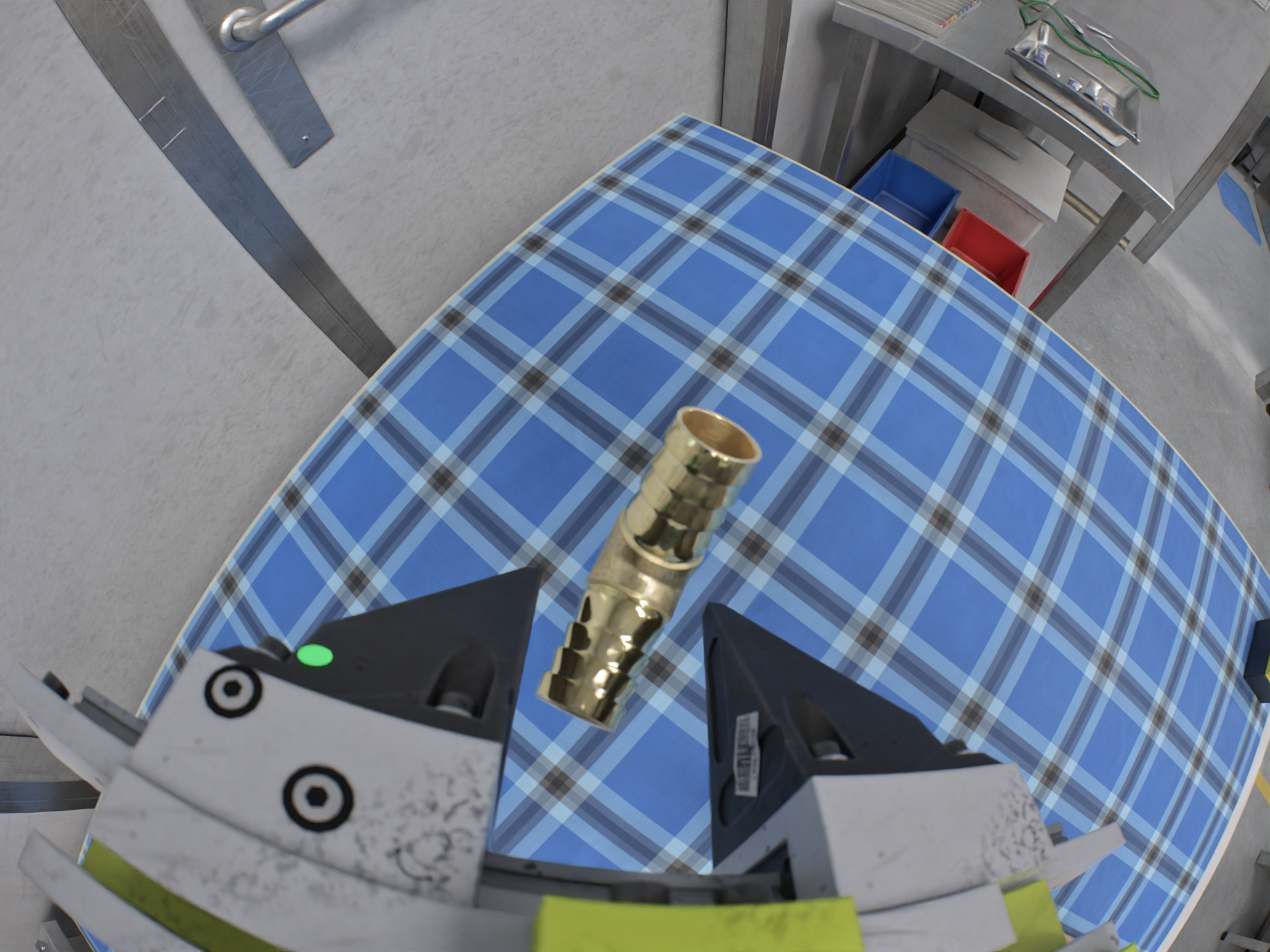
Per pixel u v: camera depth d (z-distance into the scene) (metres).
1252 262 1.368
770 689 0.085
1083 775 0.257
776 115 0.741
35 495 0.225
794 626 0.314
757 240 0.412
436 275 0.526
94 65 0.114
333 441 0.373
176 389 0.328
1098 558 0.309
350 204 0.378
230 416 0.398
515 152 0.492
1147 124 0.459
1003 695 0.286
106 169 0.172
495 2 0.329
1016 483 0.333
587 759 0.294
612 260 0.411
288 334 0.408
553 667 0.106
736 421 0.360
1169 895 0.191
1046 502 0.327
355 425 0.376
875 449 0.348
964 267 0.398
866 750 0.069
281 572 0.341
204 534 0.434
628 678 0.104
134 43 0.128
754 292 0.394
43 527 0.241
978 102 1.252
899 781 0.060
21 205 0.124
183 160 0.223
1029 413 0.350
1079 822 0.244
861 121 1.098
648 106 0.597
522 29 0.374
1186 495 0.316
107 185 0.180
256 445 0.446
